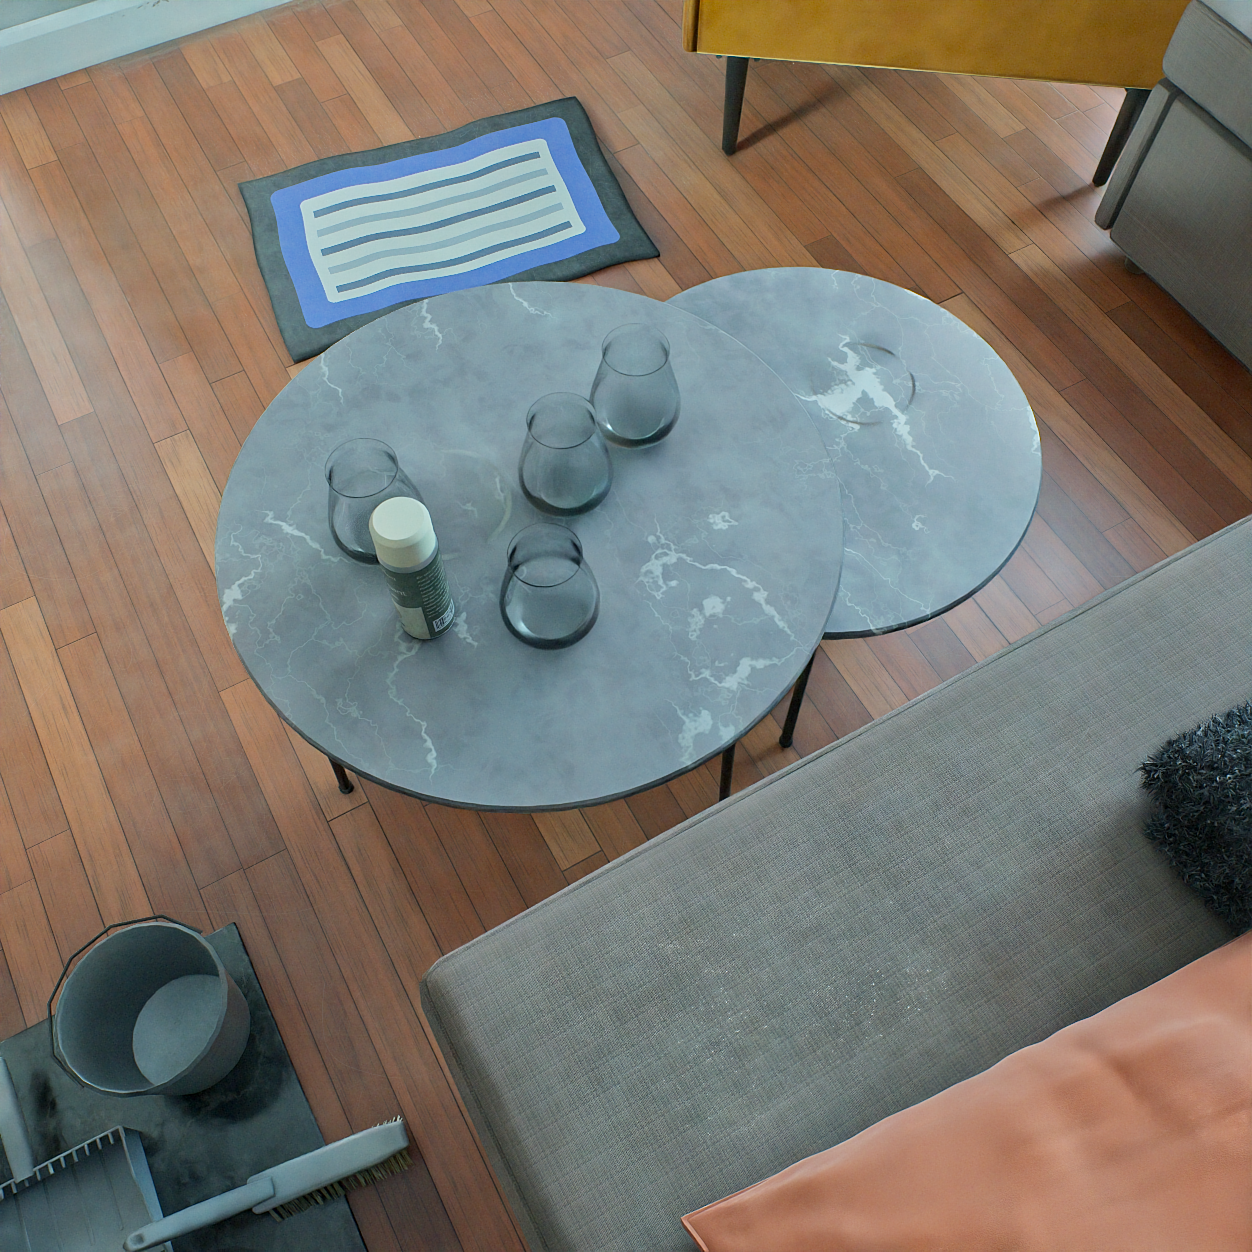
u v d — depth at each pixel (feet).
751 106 6.645
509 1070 2.845
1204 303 5.531
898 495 4.052
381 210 6.212
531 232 6.135
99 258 6.066
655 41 6.919
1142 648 3.415
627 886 3.064
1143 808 3.165
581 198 6.249
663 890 3.058
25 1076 4.142
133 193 6.296
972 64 5.636
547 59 6.838
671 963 2.963
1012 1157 2.420
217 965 3.824
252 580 3.615
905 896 3.067
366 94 6.686
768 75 6.774
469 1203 3.969
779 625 3.544
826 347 4.372
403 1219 3.945
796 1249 2.443
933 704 3.338
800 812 3.170
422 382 3.993
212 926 4.415
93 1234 3.894
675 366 4.029
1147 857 3.101
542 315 4.139
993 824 3.156
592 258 6.027
